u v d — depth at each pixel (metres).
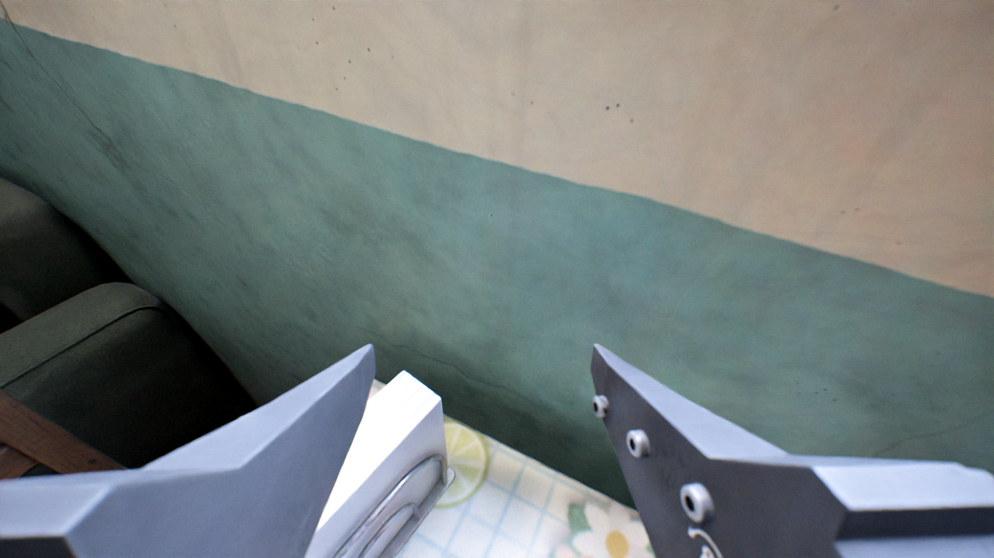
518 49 0.186
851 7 0.133
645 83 0.172
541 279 0.274
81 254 0.689
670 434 0.082
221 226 0.449
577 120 0.195
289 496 0.079
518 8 0.175
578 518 0.317
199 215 0.456
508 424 0.443
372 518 0.228
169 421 0.800
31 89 0.448
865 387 0.216
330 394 0.092
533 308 0.297
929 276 0.171
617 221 0.220
